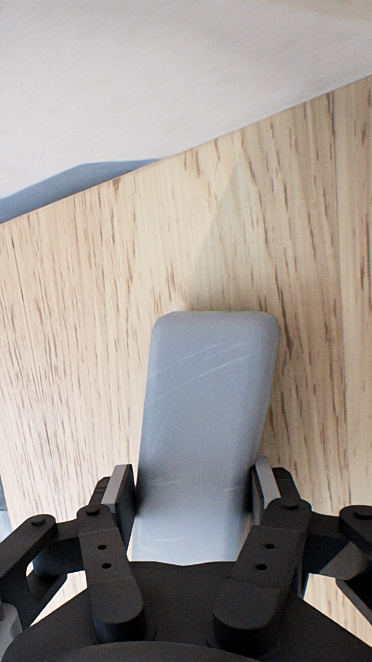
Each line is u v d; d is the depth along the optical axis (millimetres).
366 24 371
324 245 167
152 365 179
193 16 329
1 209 640
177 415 176
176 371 174
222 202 180
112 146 508
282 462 194
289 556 110
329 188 162
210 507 176
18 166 516
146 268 201
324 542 132
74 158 521
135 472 230
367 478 180
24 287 234
